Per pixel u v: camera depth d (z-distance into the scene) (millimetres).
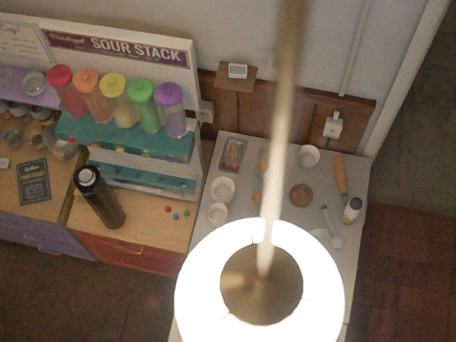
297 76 276
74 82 2057
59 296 3306
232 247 798
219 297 763
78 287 3327
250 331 746
